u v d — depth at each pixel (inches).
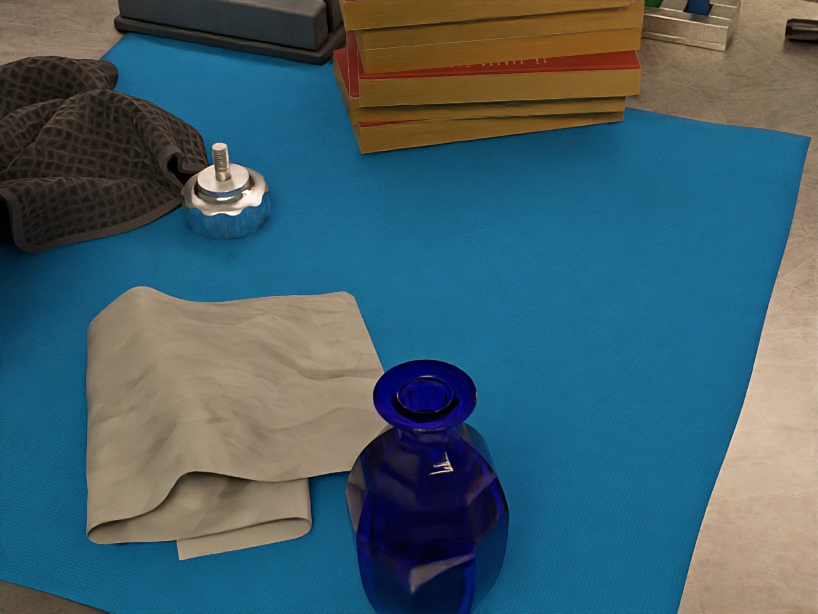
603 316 33.25
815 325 32.88
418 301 33.79
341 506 28.92
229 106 40.41
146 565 27.95
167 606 27.18
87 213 35.39
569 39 37.27
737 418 30.63
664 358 32.12
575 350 32.39
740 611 26.84
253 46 42.33
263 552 28.13
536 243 35.29
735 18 42.50
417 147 38.66
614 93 37.38
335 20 42.53
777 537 28.17
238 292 34.20
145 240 35.77
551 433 30.42
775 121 39.27
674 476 29.42
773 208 36.21
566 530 28.36
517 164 37.91
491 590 27.31
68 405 31.32
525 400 31.20
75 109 36.58
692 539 28.15
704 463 29.68
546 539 28.21
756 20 43.46
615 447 30.07
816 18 43.47
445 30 36.56
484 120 38.38
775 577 27.42
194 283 34.45
